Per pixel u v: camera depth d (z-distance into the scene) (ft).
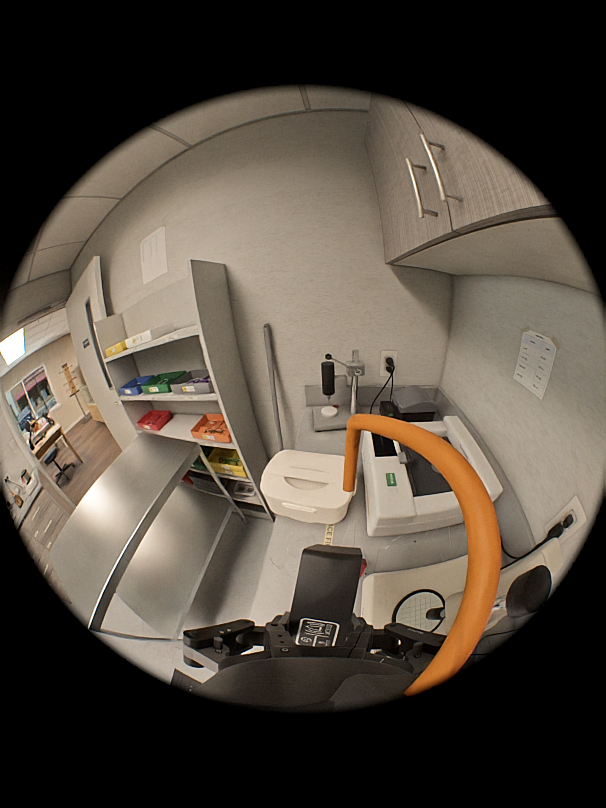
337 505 1.168
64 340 6.931
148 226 1.603
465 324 1.652
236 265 2.044
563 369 0.405
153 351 2.886
